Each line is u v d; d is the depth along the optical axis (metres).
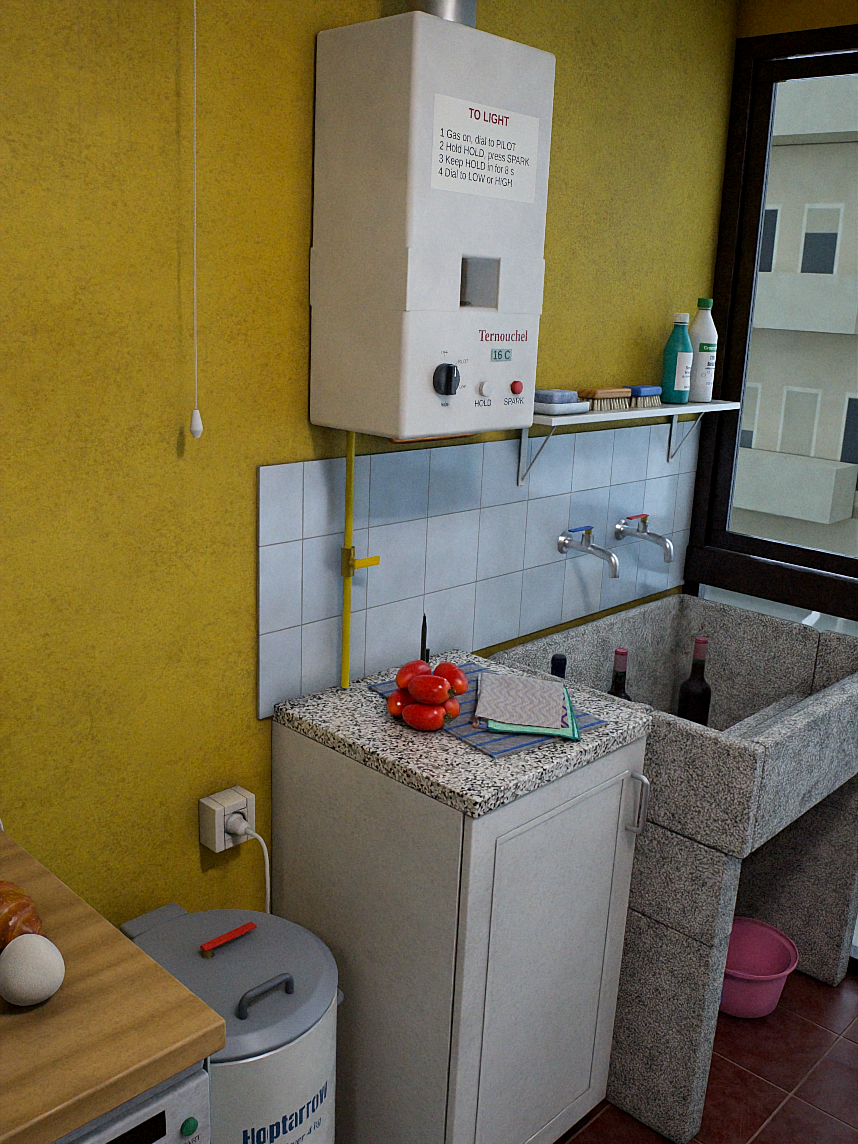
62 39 1.280
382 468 1.834
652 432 2.451
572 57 1.983
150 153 1.400
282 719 1.754
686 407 2.289
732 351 2.541
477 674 1.935
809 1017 2.365
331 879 1.729
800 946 2.517
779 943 2.450
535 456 2.085
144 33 1.356
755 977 2.291
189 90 1.422
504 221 1.614
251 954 1.507
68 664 1.475
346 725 1.693
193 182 1.457
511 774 1.543
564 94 1.989
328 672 1.843
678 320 2.307
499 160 1.577
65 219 1.335
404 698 1.717
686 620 2.646
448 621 2.053
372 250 1.532
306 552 1.747
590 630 2.364
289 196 1.581
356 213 1.543
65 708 1.485
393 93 1.454
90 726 1.522
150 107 1.386
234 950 1.513
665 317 2.405
